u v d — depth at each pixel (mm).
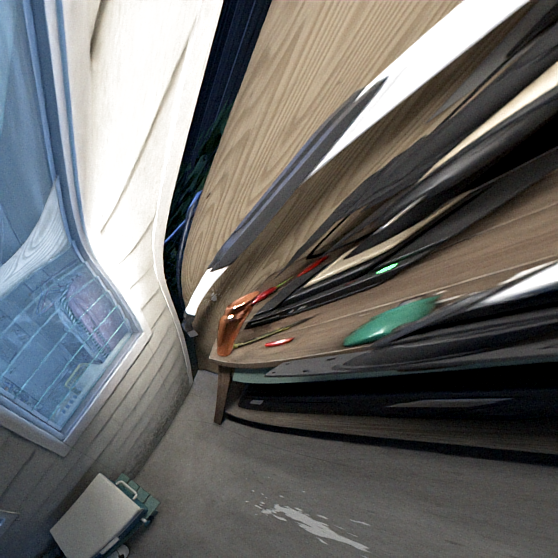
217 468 1007
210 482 1002
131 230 518
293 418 752
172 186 546
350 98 446
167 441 1463
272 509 747
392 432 661
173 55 445
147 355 914
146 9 401
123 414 1005
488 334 353
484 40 515
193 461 1202
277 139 570
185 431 1375
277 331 524
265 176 591
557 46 445
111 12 374
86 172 389
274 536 720
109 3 371
